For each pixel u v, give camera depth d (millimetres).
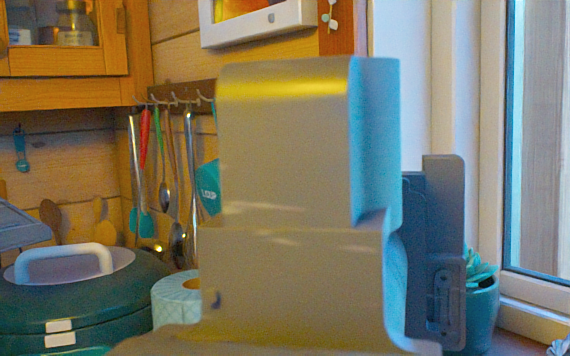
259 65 138
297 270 137
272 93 133
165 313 563
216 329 145
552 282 531
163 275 753
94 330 643
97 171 1261
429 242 273
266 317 141
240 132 136
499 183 562
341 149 130
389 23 525
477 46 560
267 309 141
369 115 149
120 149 1252
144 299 691
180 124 936
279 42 651
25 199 1178
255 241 139
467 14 546
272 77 134
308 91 130
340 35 529
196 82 822
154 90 975
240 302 142
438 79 561
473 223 586
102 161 1265
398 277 205
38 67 877
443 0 544
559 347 400
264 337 142
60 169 1213
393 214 160
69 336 630
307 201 134
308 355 111
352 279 133
